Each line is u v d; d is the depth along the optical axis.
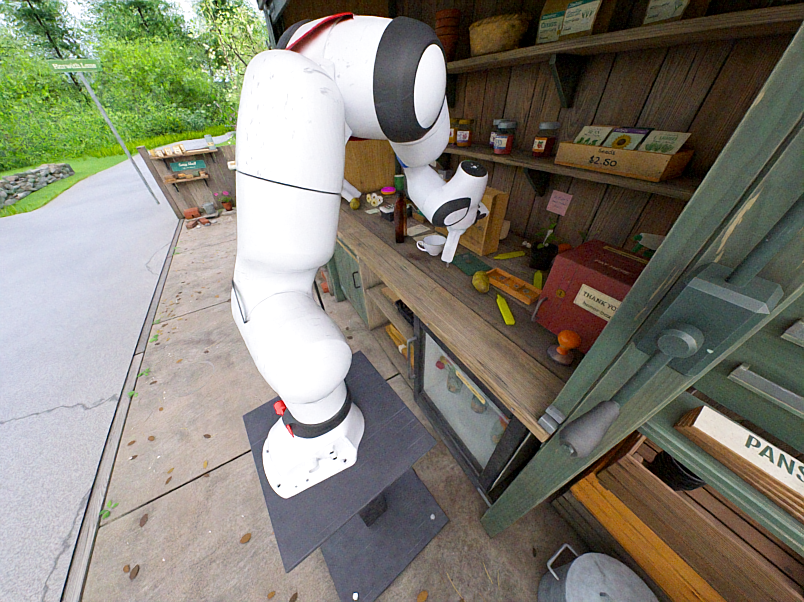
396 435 0.557
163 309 2.232
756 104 0.178
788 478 0.308
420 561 0.946
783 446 0.777
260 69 0.202
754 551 0.638
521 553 0.952
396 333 1.619
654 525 0.674
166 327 2.041
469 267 0.958
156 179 3.737
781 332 0.320
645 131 0.641
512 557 0.944
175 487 1.159
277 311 0.301
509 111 1.012
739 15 0.412
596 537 0.892
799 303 0.300
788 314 0.310
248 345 0.308
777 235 0.167
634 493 0.693
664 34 0.493
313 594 0.886
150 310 2.232
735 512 0.706
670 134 0.603
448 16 0.955
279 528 0.437
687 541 0.664
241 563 0.952
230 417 1.422
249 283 0.313
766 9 0.388
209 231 3.650
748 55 0.515
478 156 0.997
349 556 0.954
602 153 0.678
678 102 0.626
